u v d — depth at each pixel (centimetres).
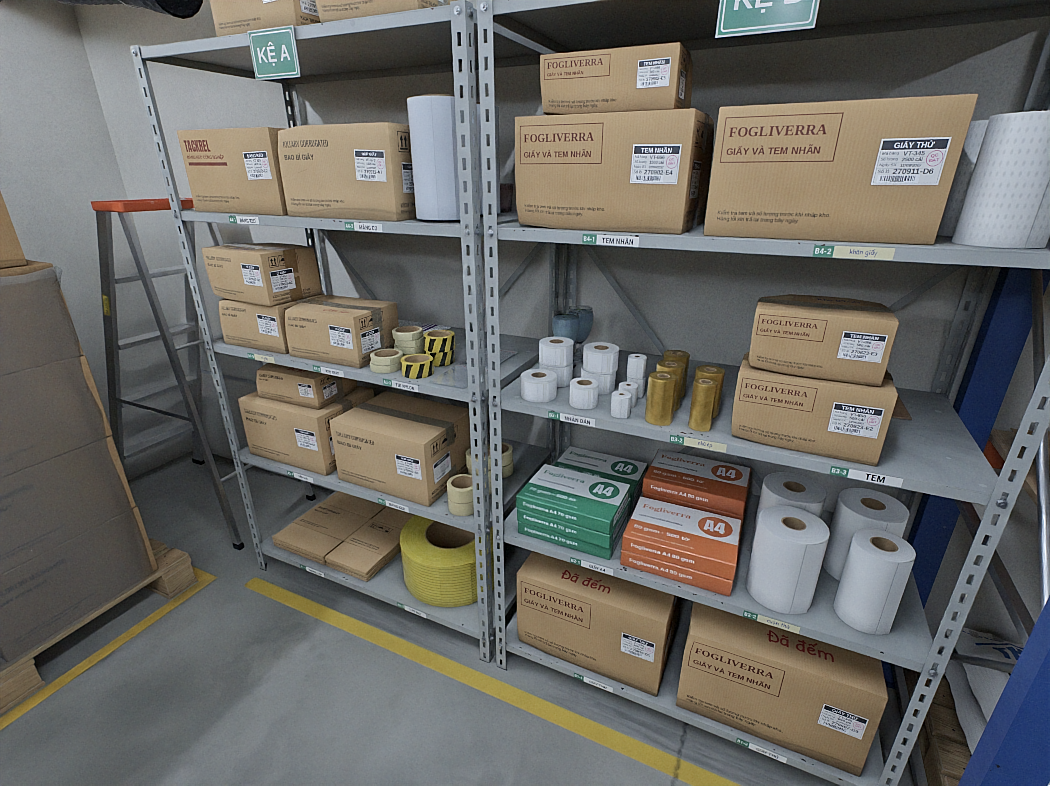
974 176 95.1
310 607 213.9
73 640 199.9
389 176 140.1
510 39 134.1
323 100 207.2
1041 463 108.5
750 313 167.9
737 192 106.8
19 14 230.9
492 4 111.8
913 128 92.4
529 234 126.5
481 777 154.4
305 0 137.1
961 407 145.6
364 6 126.4
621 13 121.1
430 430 178.0
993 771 100.9
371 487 187.7
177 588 220.3
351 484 191.3
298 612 211.6
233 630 203.5
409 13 120.3
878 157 95.6
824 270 155.2
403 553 199.4
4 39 227.9
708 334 175.7
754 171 104.3
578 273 187.5
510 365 172.8
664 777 154.4
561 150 119.2
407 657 191.9
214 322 283.9
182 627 205.0
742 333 171.0
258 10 139.5
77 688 181.6
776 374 117.5
